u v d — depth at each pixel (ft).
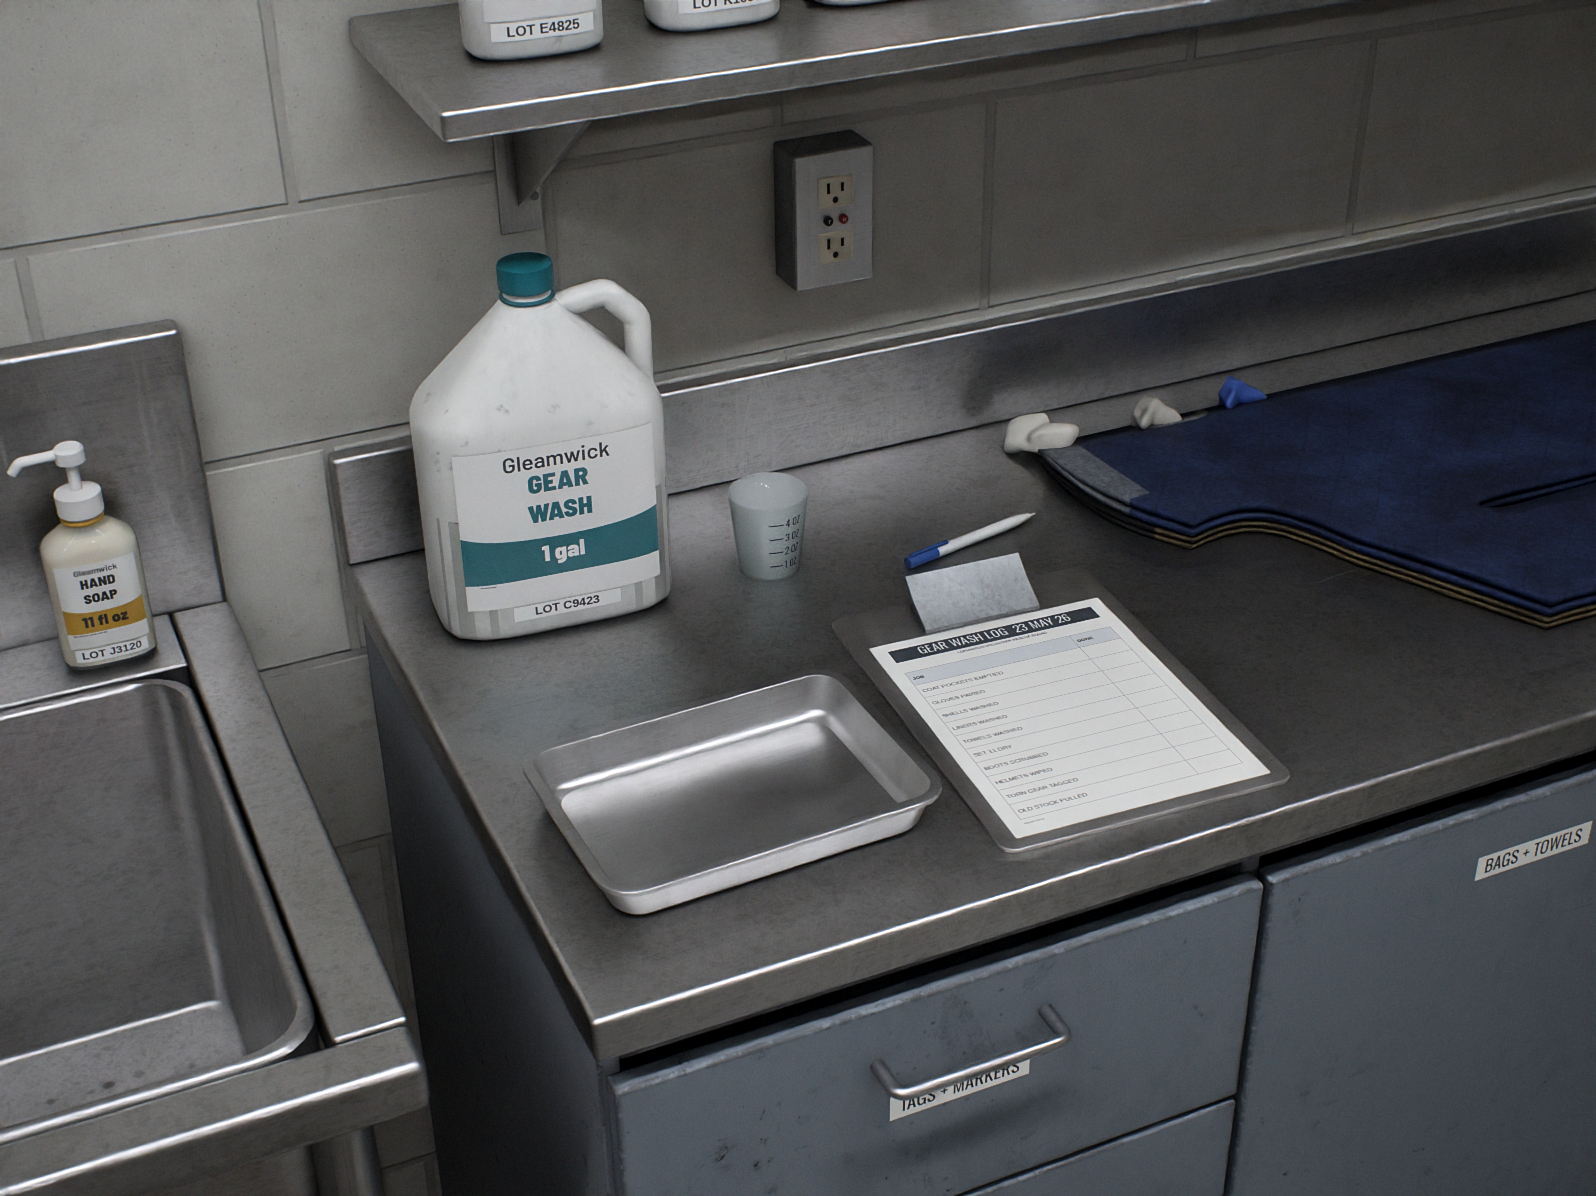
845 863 4.695
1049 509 6.060
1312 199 6.721
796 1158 4.752
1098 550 5.858
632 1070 4.480
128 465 5.395
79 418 5.284
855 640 5.456
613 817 4.826
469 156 5.489
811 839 4.590
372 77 5.286
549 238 5.691
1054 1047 4.753
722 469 6.186
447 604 5.446
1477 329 7.082
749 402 6.115
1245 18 5.294
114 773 5.427
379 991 4.354
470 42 4.836
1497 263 7.087
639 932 4.503
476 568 5.355
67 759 5.354
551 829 4.812
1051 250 6.394
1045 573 5.755
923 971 4.947
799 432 6.237
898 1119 4.834
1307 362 6.877
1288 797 4.883
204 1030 5.776
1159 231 6.530
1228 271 6.689
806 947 4.456
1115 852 4.717
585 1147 4.765
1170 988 5.019
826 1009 4.633
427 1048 6.708
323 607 5.935
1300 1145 5.551
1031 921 4.665
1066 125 6.206
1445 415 6.319
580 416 5.243
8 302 5.175
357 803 6.294
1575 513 5.813
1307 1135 5.542
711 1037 4.760
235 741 5.122
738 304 6.031
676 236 5.847
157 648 5.483
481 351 5.192
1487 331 7.067
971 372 6.395
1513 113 6.901
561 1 4.807
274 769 5.022
